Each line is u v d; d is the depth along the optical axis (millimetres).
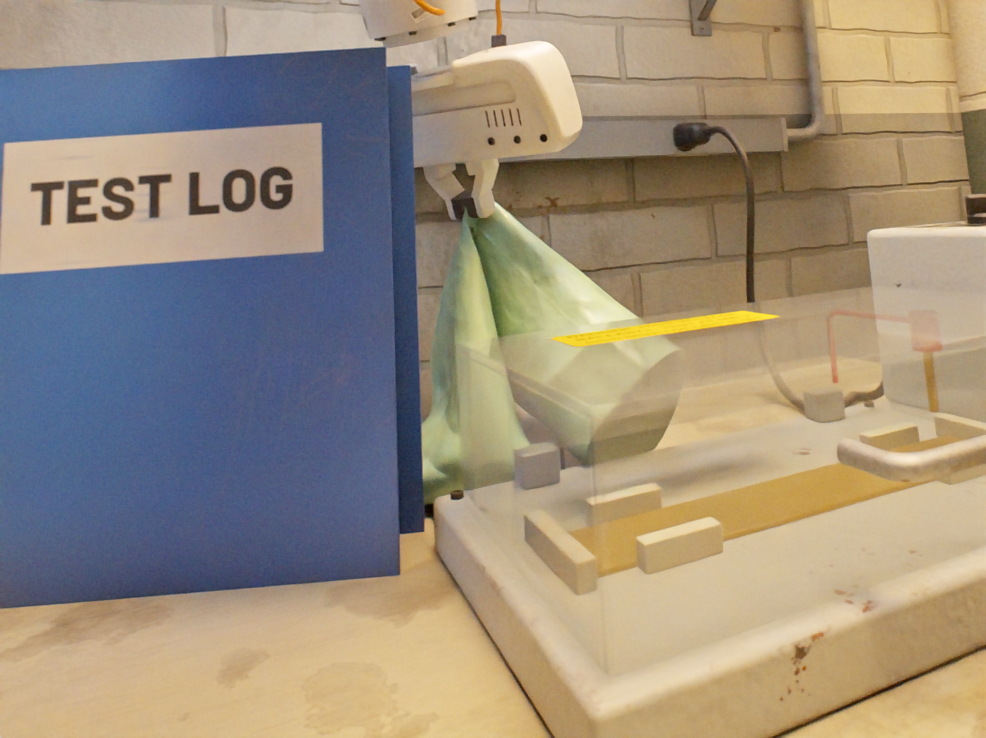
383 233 457
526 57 527
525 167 867
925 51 1161
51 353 443
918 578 325
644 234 917
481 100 553
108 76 467
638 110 939
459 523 421
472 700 314
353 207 459
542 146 541
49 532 430
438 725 300
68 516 431
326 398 443
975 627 323
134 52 723
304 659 353
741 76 1012
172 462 437
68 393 441
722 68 1001
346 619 387
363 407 443
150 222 455
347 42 806
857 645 298
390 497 437
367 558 432
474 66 533
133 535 431
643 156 914
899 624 307
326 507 435
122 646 376
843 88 1082
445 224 820
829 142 1057
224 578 429
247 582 429
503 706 308
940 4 1191
